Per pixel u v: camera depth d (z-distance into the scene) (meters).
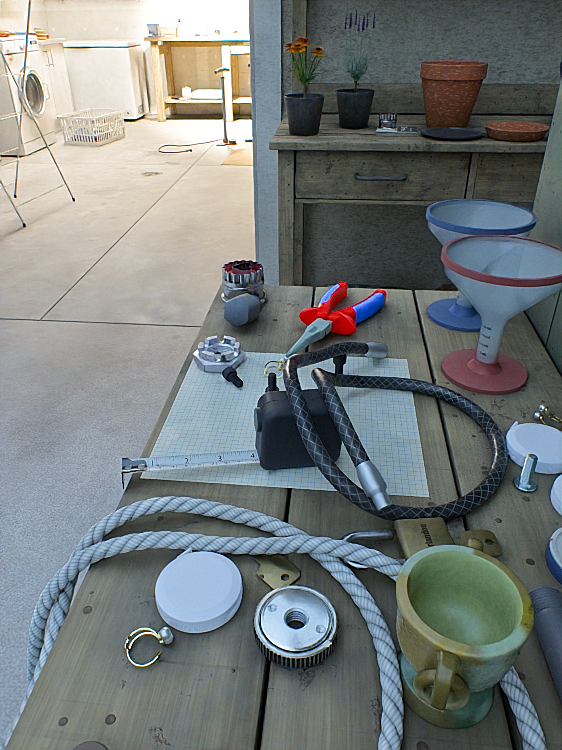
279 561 0.382
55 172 5.029
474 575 0.304
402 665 0.313
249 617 0.349
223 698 0.308
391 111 1.980
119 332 2.523
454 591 0.314
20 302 2.793
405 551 0.372
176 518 0.417
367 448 0.481
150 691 0.312
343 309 0.651
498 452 0.458
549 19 1.853
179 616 0.337
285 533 0.393
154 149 5.808
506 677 0.306
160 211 4.024
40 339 2.477
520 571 0.375
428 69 1.654
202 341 0.639
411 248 2.284
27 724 0.298
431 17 1.884
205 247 3.408
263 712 0.321
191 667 0.323
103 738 0.292
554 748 0.285
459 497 0.440
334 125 1.796
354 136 1.644
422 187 1.645
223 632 0.341
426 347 0.630
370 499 0.399
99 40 7.052
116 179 4.797
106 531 0.399
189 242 3.484
